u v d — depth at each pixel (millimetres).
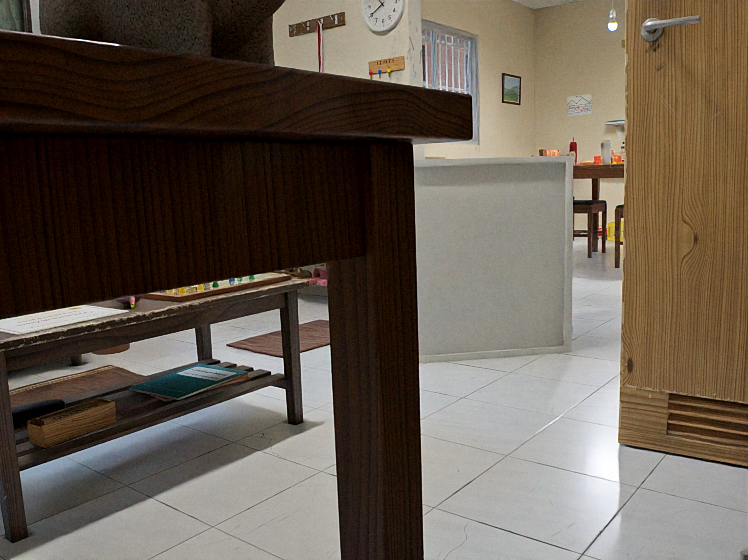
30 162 255
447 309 2559
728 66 1444
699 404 1588
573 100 7192
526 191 2532
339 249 399
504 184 2517
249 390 1851
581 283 4271
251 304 1800
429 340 2568
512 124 7092
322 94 325
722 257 1510
